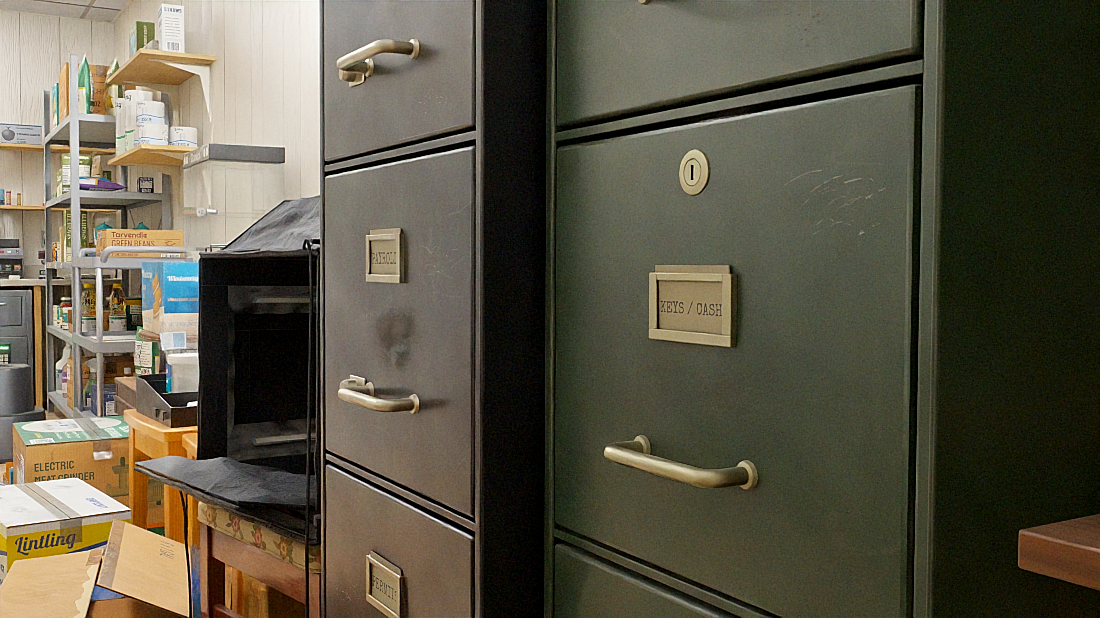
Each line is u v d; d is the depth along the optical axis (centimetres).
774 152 59.8
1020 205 53.5
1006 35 52.4
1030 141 53.7
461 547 84.1
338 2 106.5
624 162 72.5
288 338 191.1
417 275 90.7
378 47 88.9
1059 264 55.3
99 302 424.6
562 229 79.7
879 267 53.4
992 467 53.1
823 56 56.5
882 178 53.2
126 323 517.9
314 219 157.1
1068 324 55.9
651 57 69.7
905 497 52.3
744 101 62.2
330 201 109.5
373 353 99.8
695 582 67.9
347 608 107.0
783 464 59.6
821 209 56.8
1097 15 56.3
